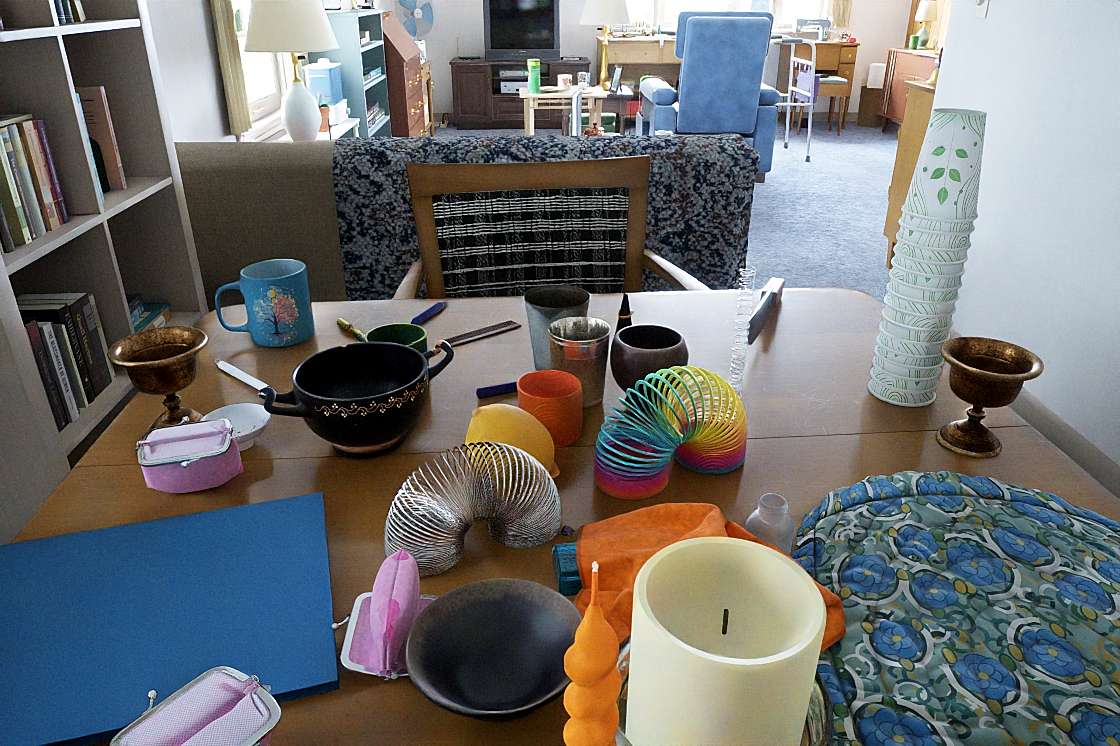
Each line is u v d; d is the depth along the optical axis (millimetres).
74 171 1556
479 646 564
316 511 725
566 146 2230
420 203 1609
